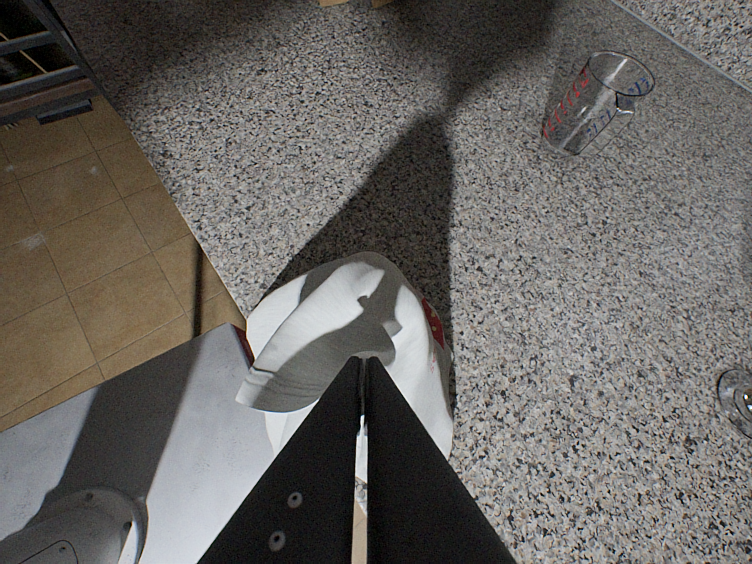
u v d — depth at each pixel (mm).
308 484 53
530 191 323
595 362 257
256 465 324
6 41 1022
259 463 325
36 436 316
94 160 1291
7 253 1106
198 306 1096
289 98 343
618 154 358
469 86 380
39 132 1319
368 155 322
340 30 399
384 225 290
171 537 295
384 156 323
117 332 1037
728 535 217
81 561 243
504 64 404
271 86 348
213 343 367
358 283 137
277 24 392
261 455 328
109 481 307
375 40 398
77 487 303
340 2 420
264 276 259
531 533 207
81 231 1164
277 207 287
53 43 1110
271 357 141
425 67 386
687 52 456
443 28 423
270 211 284
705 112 404
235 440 331
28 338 1005
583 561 203
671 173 354
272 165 305
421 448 62
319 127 331
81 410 328
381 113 348
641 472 228
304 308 147
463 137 345
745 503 226
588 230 311
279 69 360
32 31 1067
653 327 275
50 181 1233
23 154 1270
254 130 320
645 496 222
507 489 215
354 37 396
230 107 330
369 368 94
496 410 235
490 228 300
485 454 222
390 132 338
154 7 382
